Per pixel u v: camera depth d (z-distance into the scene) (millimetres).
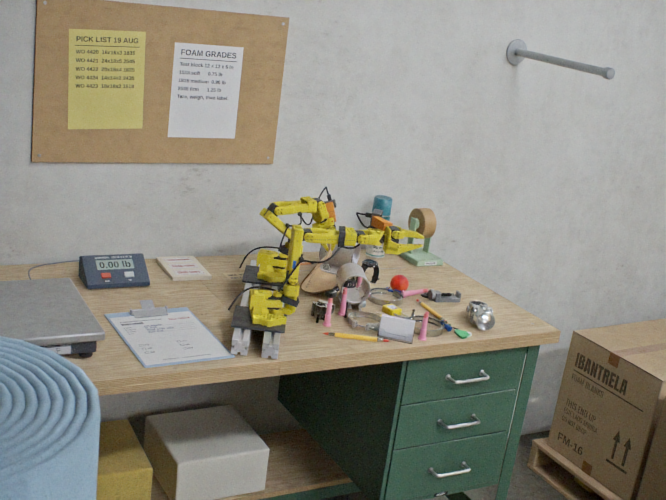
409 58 3001
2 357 1016
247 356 2199
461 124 3194
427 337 2462
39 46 2421
